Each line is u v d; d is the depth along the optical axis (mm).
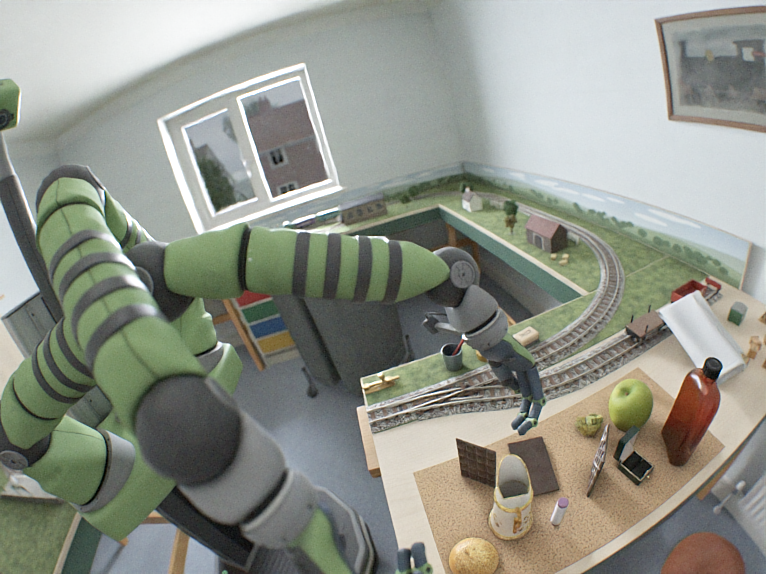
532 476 477
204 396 186
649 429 459
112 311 190
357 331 1595
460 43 1851
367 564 899
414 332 2399
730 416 380
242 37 1784
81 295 191
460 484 514
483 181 2304
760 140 444
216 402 190
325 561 180
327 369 1859
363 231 2122
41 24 588
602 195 1183
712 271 724
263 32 1831
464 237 2838
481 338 401
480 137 2153
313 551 180
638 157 942
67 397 294
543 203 1656
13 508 494
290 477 201
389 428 677
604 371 620
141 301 216
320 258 350
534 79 1348
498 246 1445
